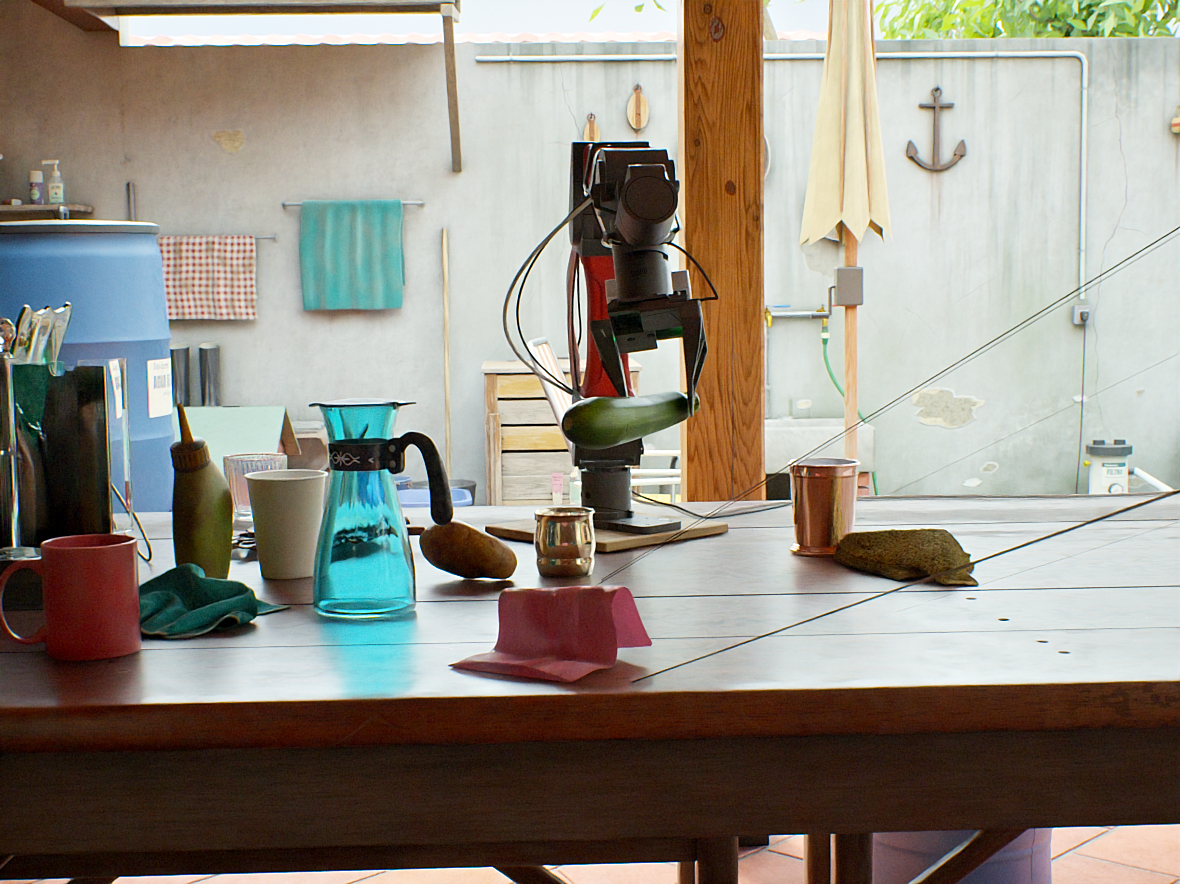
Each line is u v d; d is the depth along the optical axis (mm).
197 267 7584
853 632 1588
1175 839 3458
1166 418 7891
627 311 1762
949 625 1614
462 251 7692
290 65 7586
